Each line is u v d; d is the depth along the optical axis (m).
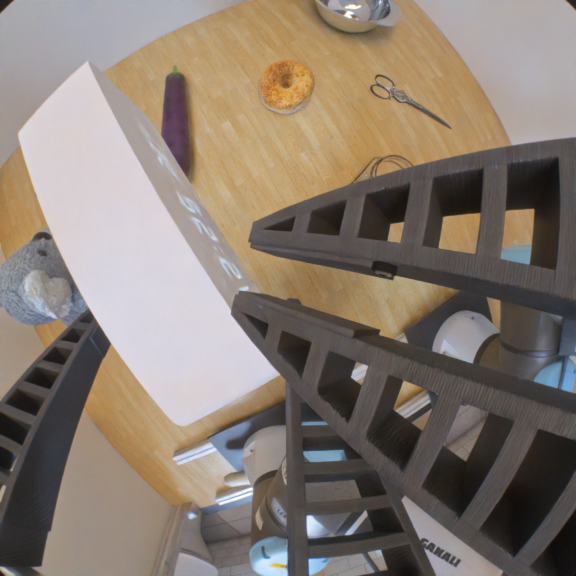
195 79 0.321
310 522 0.186
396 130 0.360
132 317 0.073
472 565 0.097
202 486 0.417
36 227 0.325
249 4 0.302
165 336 0.074
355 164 0.363
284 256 0.053
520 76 0.261
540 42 0.180
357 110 0.351
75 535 0.198
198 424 0.397
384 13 0.286
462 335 0.337
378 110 0.353
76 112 0.061
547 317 0.190
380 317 0.398
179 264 0.071
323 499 0.176
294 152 0.353
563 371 0.178
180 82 0.289
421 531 0.135
